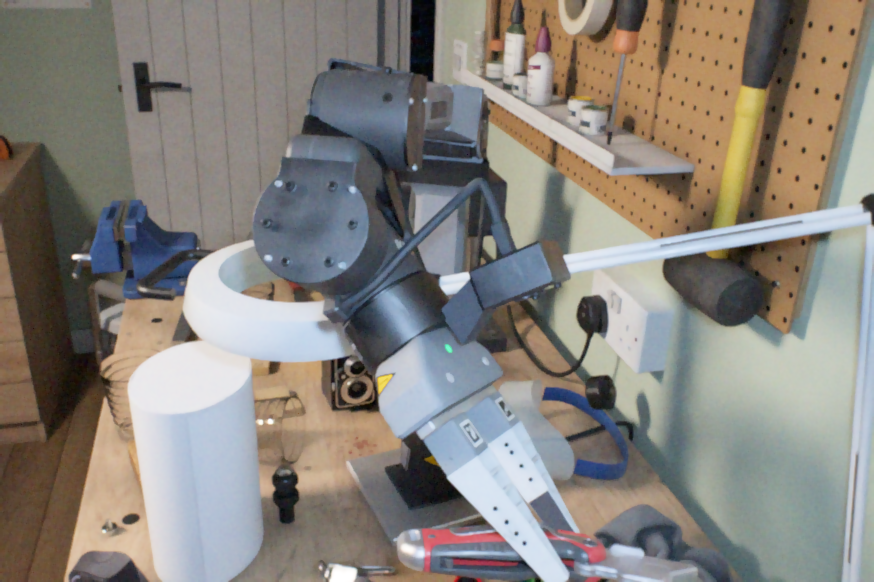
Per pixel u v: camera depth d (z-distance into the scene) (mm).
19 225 2337
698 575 753
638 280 1042
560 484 926
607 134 978
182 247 1367
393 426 399
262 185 2706
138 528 836
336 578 770
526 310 1458
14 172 2314
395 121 437
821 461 732
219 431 705
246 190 2698
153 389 710
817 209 688
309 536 833
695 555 778
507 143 1490
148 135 2538
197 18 2440
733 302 747
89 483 900
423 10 5744
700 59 836
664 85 908
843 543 712
